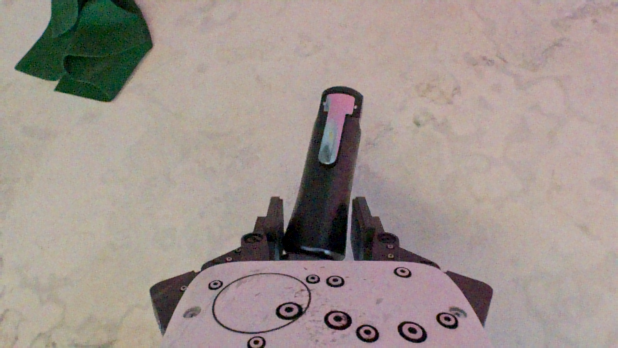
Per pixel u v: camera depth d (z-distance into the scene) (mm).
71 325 287
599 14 384
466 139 336
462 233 306
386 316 106
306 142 339
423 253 300
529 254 298
